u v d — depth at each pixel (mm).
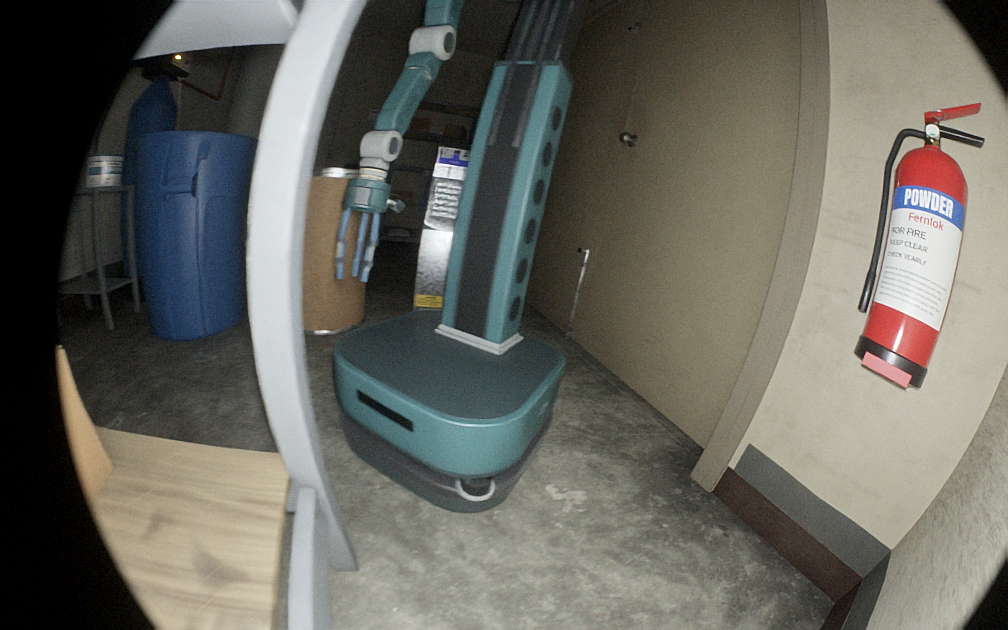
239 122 1282
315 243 942
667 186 1103
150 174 354
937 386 282
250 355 765
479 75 3283
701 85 897
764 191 753
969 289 226
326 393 767
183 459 177
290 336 223
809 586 403
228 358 693
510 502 623
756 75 687
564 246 1767
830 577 377
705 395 947
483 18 2233
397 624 292
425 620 316
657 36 1051
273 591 133
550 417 786
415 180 3542
